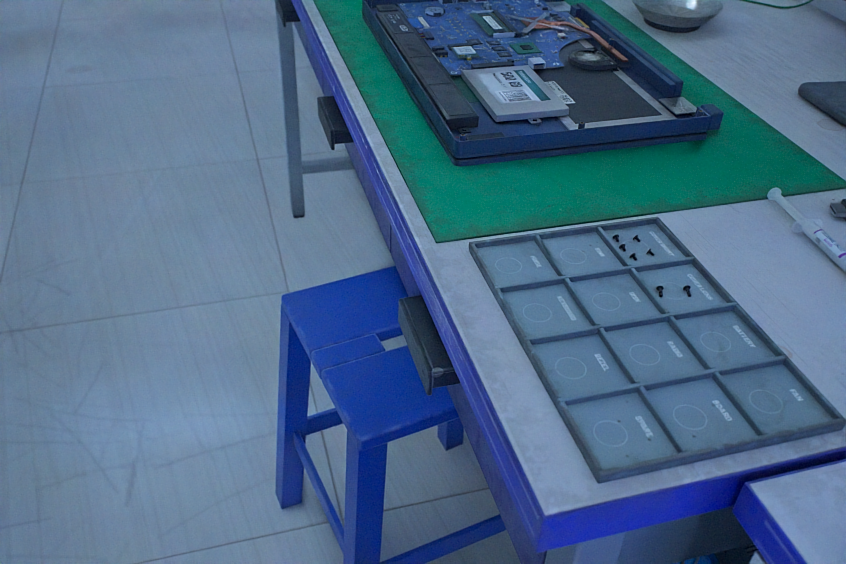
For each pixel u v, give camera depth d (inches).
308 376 42.99
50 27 113.58
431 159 25.88
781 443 16.82
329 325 38.26
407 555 39.39
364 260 71.71
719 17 38.22
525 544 21.74
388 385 35.20
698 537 22.07
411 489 51.86
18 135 87.86
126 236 73.30
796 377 18.21
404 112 28.56
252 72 103.73
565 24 34.38
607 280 20.93
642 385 17.61
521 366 18.40
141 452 53.46
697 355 18.58
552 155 26.32
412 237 22.42
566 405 17.27
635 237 22.41
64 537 48.11
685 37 35.89
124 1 123.42
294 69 67.54
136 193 79.24
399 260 32.44
